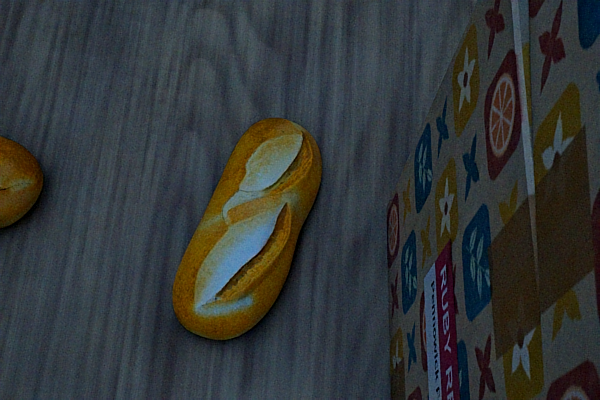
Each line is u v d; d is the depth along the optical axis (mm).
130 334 587
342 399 582
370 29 708
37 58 669
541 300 308
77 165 635
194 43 688
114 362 579
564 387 280
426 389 481
